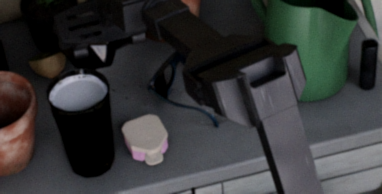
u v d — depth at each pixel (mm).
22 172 1411
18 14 1672
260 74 990
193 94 1032
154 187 1382
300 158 992
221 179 1406
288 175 990
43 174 1406
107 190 1377
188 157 1410
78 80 1355
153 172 1395
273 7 1393
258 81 983
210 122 1456
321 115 1451
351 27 1344
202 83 1012
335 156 1442
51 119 1483
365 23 1679
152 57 1565
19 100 1417
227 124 1451
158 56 1566
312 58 1411
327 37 1381
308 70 1425
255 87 966
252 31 1593
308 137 1422
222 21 1615
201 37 1100
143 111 1481
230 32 1595
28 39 1616
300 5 1498
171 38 1128
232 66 1012
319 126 1435
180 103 1488
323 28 1374
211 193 1425
